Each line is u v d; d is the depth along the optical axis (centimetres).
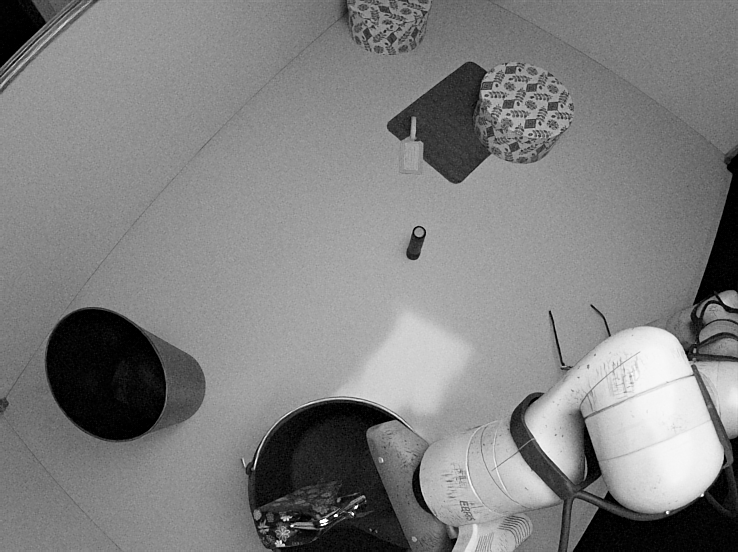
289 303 99.5
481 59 123.4
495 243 105.7
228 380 93.9
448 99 117.7
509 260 104.5
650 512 19.3
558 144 115.3
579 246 106.4
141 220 104.3
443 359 97.1
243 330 97.3
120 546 81.2
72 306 97.0
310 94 116.9
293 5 104.5
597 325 100.6
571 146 115.4
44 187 72.4
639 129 119.0
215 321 97.6
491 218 107.6
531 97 103.5
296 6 105.8
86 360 75.0
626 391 20.6
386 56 122.1
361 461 41.3
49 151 69.0
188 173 108.5
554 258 105.2
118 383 82.2
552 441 25.3
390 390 94.7
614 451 20.6
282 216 105.7
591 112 119.6
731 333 51.8
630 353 21.2
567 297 102.4
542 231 107.2
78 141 74.1
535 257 105.1
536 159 111.5
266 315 98.5
